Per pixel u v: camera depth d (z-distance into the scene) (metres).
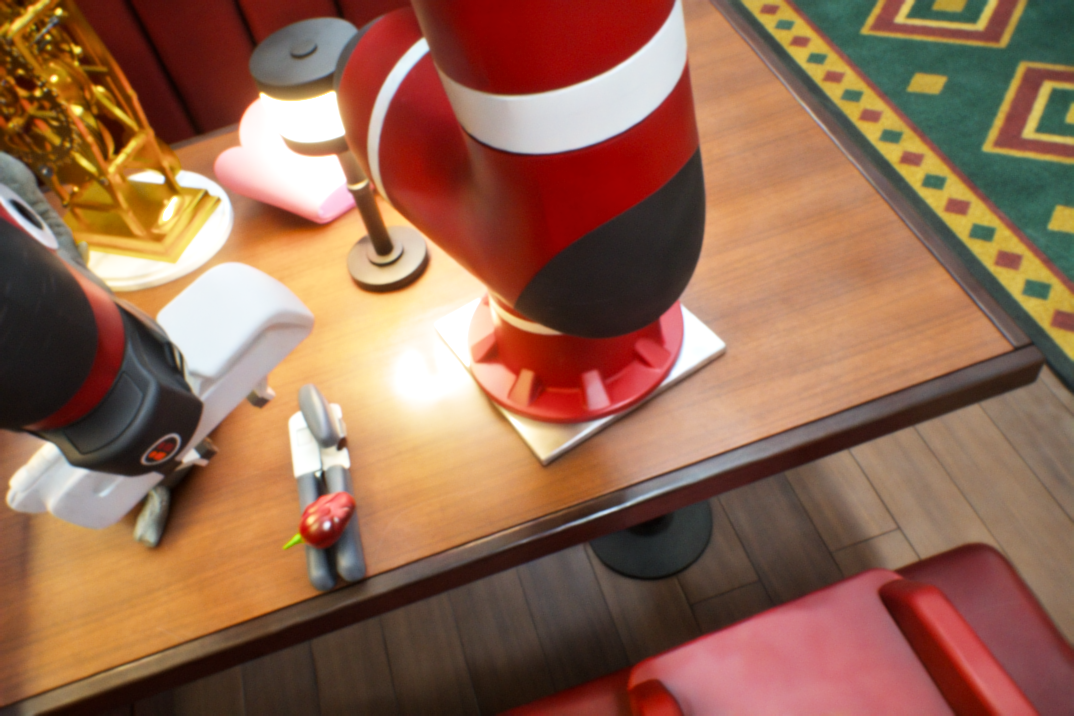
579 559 1.560
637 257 0.432
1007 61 2.145
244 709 1.500
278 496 0.825
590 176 0.383
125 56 1.530
